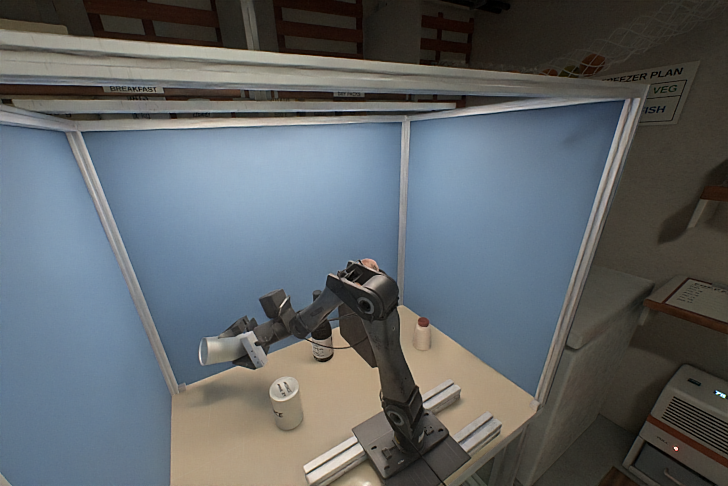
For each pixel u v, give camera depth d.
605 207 0.534
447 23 1.486
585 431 1.391
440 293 1.008
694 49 0.954
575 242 0.607
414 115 0.895
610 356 1.117
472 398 0.787
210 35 1.058
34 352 0.304
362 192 0.964
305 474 0.602
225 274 0.823
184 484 0.623
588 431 1.390
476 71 0.276
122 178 0.637
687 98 0.990
